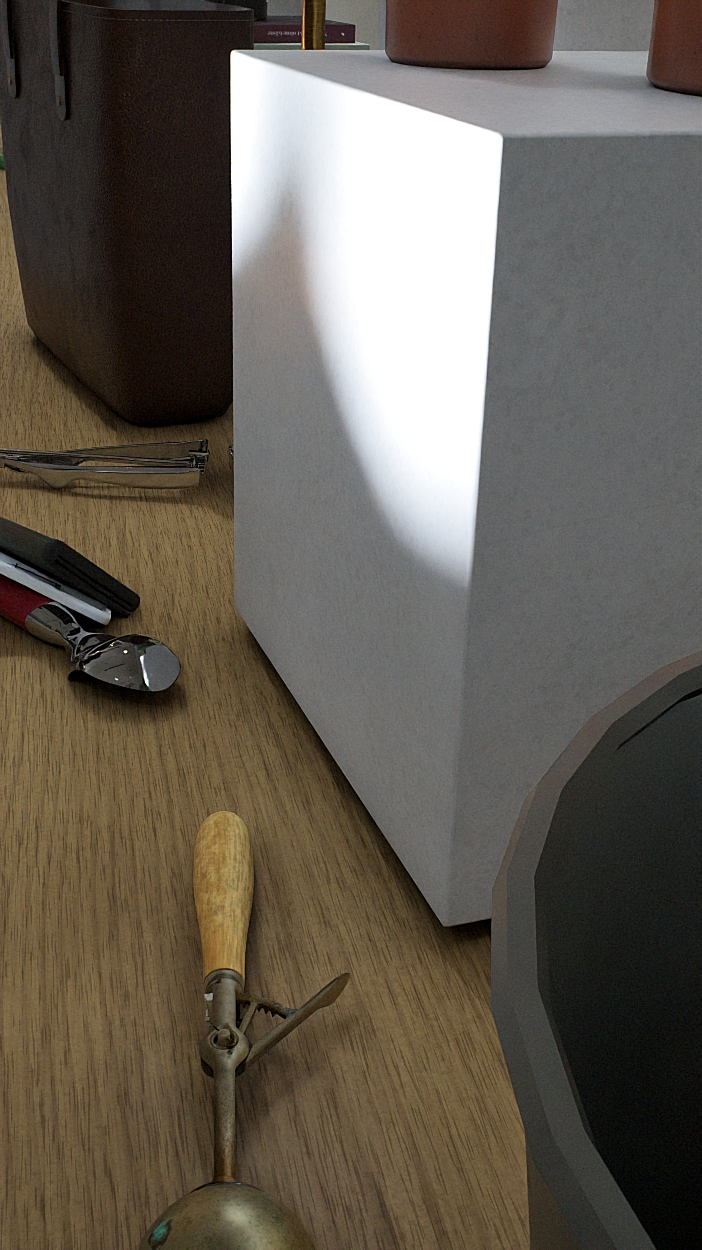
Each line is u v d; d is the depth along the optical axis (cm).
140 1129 47.0
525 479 47.8
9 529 77.6
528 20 61.2
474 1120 47.8
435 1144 46.8
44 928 56.2
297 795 65.3
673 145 44.6
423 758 54.7
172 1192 44.7
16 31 116.5
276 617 72.1
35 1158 45.8
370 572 57.9
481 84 55.8
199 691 73.9
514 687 51.2
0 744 68.6
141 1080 49.0
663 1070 19.8
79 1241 43.0
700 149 44.9
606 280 45.7
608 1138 18.8
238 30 99.4
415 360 50.7
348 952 55.4
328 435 60.9
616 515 49.6
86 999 52.6
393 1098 48.6
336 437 59.9
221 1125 45.8
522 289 44.9
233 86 68.1
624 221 45.1
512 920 13.3
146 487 98.3
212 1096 48.4
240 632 80.2
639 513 49.9
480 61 61.3
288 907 57.9
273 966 54.6
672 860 18.7
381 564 56.6
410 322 50.7
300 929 56.6
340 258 56.8
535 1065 11.6
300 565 67.1
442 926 57.0
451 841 53.2
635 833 17.8
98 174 102.9
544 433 47.3
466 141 44.6
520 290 44.9
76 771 66.6
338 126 55.2
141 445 102.3
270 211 64.9
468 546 48.3
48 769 66.7
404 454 52.8
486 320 45.0
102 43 97.9
